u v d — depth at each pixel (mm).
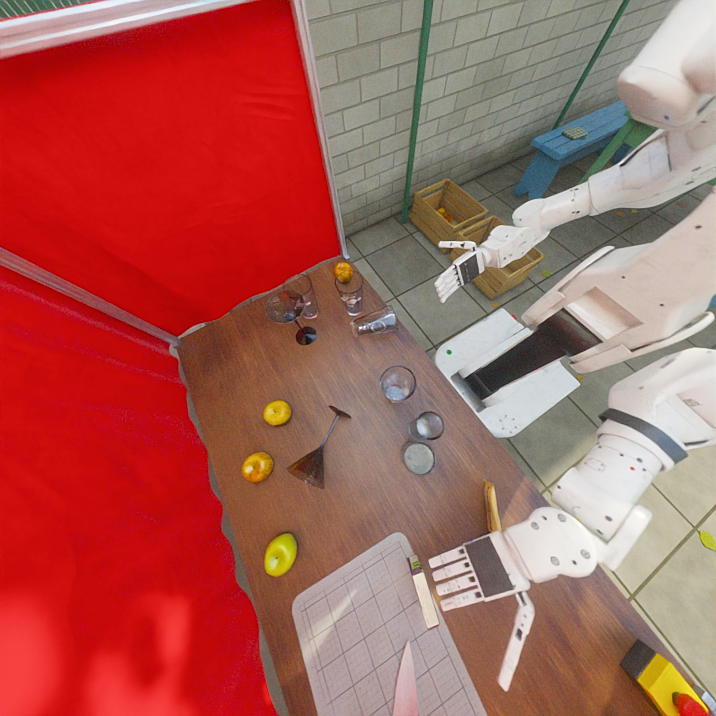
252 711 393
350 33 1028
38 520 291
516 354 713
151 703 288
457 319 1577
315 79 446
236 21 367
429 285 1703
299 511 552
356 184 1615
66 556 290
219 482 584
